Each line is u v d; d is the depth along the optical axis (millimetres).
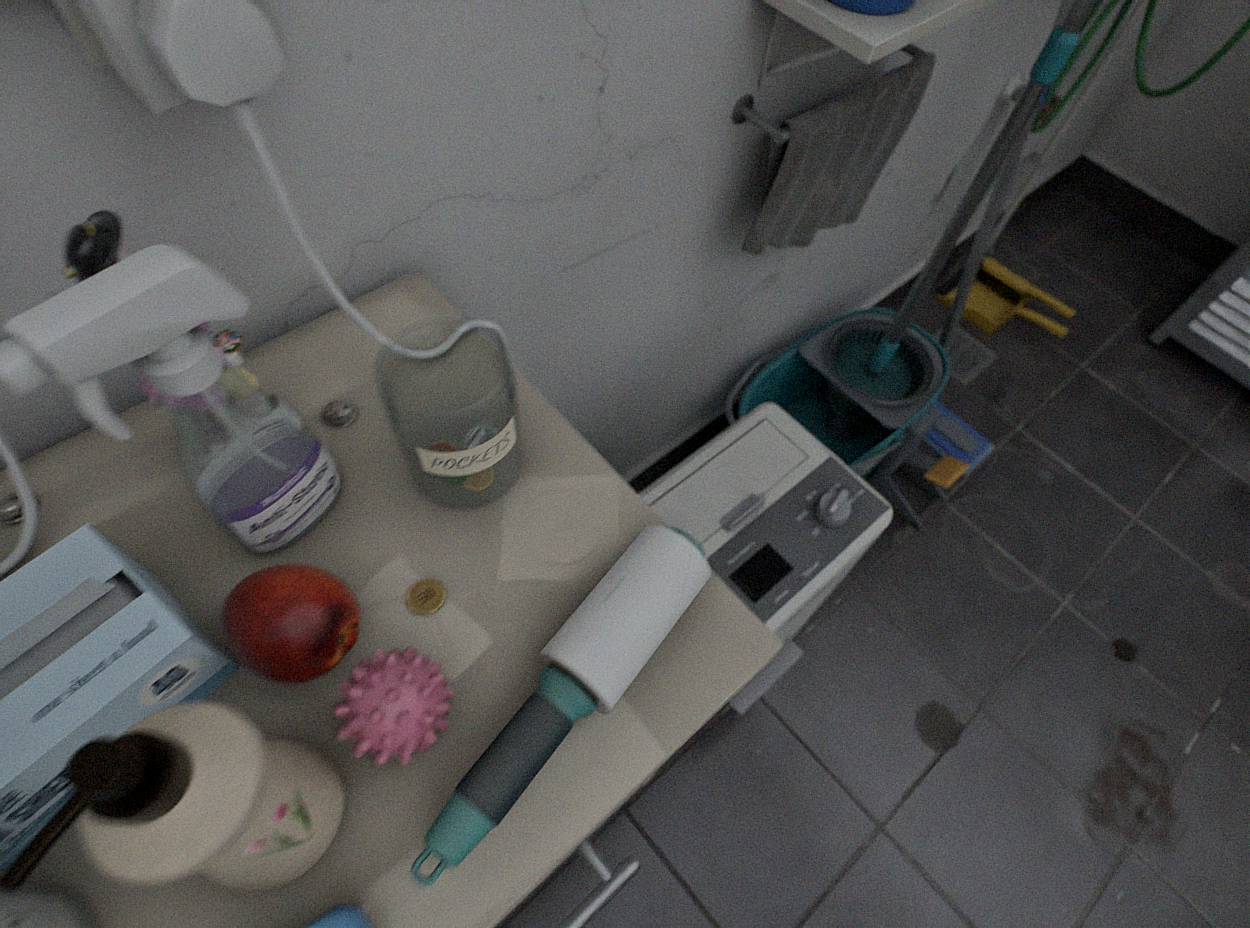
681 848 1107
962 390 1649
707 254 963
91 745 240
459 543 479
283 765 335
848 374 1350
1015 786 1199
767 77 775
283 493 426
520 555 478
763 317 1257
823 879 1102
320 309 585
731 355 1278
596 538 490
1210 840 1182
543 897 1058
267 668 384
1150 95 1330
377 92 490
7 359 274
